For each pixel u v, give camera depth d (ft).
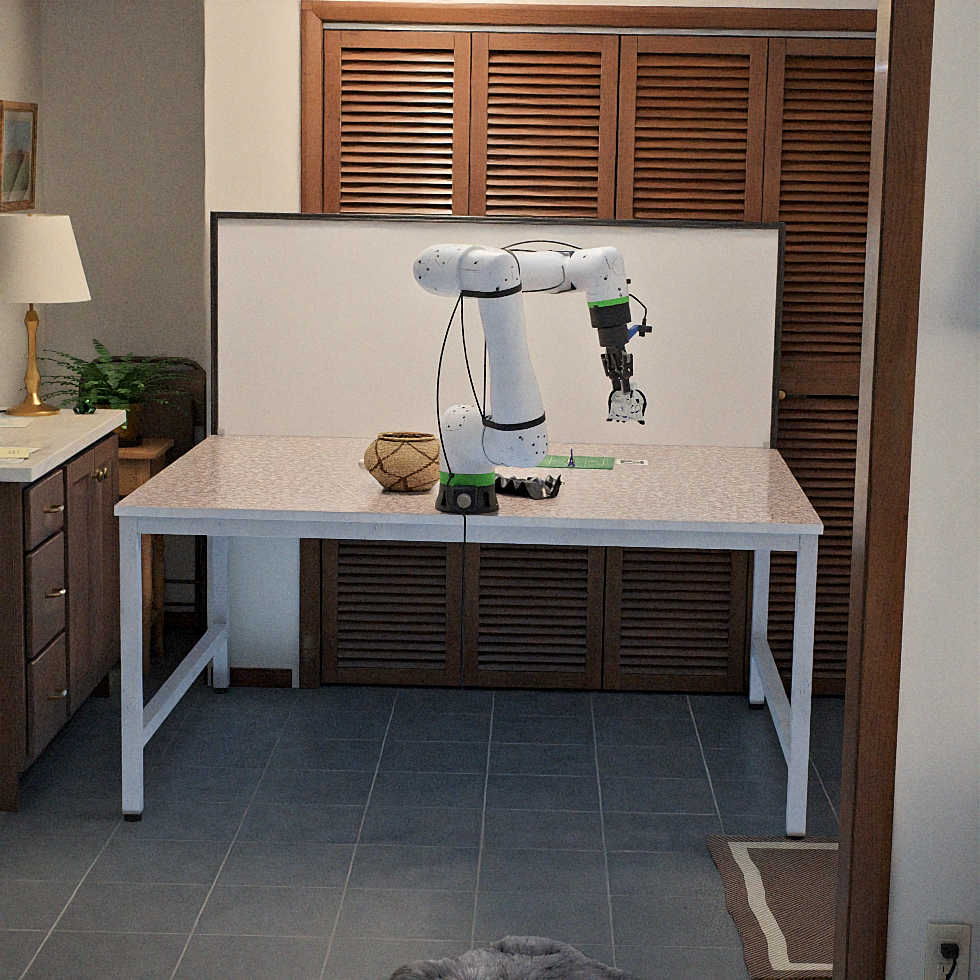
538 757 18.850
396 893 15.331
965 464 10.253
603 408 20.368
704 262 20.093
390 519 16.301
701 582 20.966
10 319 21.553
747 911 15.004
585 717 20.220
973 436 10.229
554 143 20.261
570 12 19.954
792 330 20.489
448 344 20.340
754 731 19.838
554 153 20.277
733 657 21.026
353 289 20.299
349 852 16.207
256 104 20.209
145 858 15.987
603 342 16.733
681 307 20.173
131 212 22.888
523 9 19.956
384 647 21.107
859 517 10.509
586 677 21.094
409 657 21.117
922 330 10.152
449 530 16.326
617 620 20.992
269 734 19.432
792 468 20.765
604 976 13.607
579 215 20.362
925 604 10.370
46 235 19.248
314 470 18.383
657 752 19.079
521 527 16.295
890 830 10.508
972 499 10.280
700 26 19.972
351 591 21.015
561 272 16.750
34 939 14.320
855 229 20.333
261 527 16.395
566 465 18.886
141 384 20.725
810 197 20.299
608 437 20.411
